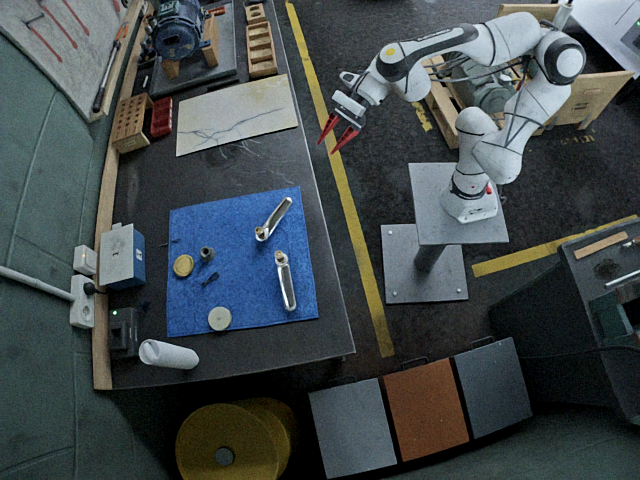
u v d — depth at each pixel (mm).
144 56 1433
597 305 884
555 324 1087
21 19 721
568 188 1955
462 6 2874
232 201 1064
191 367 824
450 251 1834
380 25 2739
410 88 778
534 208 1915
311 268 957
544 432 1015
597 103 1839
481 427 1110
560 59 605
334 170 2113
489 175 875
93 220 1000
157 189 1115
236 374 855
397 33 2676
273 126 1179
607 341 846
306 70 2522
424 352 1640
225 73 1312
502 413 1121
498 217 1168
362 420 1167
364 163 2120
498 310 1569
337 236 1932
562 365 1053
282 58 1346
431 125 2216
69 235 856
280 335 891
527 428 1146
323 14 2868
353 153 2157
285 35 2754
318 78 2472
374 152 2150
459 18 2772
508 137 797
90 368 806
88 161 1012
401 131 2208
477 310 1702
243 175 1108
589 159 2040
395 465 1261
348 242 1913
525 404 1123
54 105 836
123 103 1217
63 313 758
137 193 1117
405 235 1892
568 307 997
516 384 1161
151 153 1187
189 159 1156
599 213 1864
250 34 1430
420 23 2737
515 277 1754
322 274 953
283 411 1399
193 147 1171
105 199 1055
